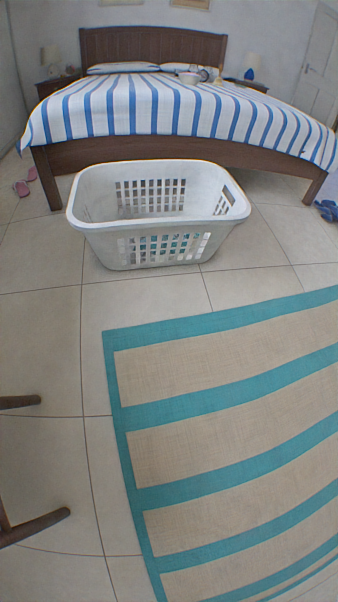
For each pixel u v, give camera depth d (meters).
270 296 0.763
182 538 0.349
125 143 0.764
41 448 0.472
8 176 1.228
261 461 0.466
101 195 0.811
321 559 0.223
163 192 0.853
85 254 0.835
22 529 0.214
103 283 0.767
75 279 0.772
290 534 0.317
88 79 1.102
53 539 0.319
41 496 0.393
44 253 0.835
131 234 0.608
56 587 0.209
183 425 0.531
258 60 1.325
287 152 0.825
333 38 0.818
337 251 0.935
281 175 1.329
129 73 1.366
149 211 0.984
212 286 0.776
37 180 1.161
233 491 0.424
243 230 0.947
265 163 0.894
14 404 0.420
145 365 0.619
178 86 0.748
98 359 0.626
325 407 0.536
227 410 0.552
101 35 1.157
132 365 0.617
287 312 0.724
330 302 0.754
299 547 0.279
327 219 1.055
